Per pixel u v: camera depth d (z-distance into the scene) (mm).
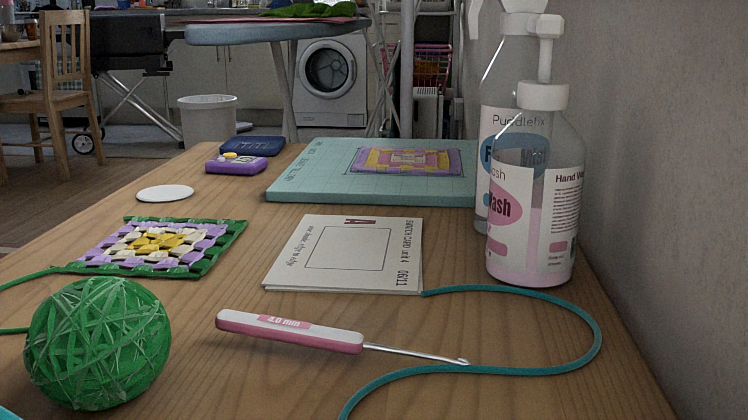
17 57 3439
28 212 2897
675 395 328
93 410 281
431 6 3050
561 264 409
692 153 318
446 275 436
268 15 1782
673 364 333
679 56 338
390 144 794
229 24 1241
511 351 339
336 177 641
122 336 272
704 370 294
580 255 470
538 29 380
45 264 456
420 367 318
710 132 297
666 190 353
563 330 361
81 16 3446
